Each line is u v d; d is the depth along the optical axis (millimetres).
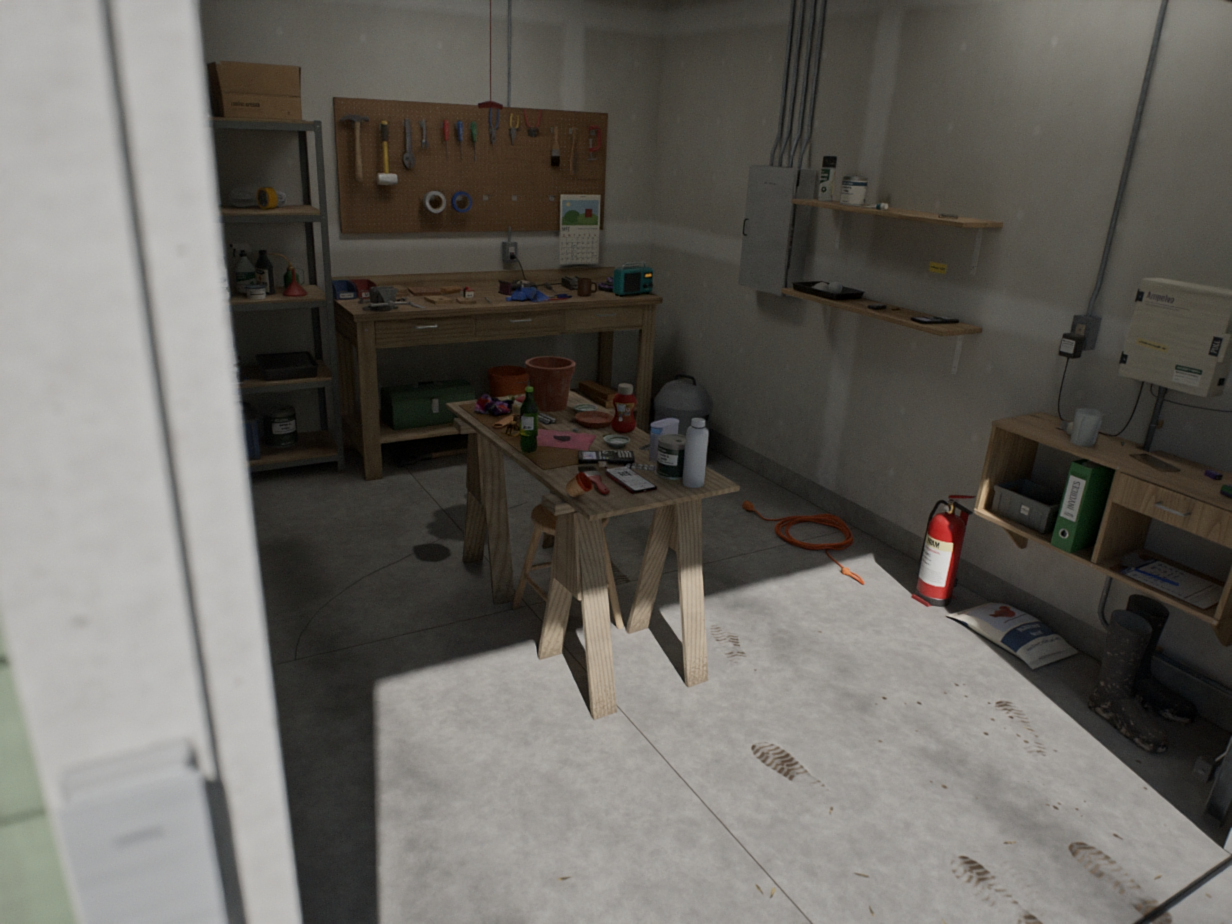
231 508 492
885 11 3730
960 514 3618
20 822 492
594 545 2748
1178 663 2985
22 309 390
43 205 381
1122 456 2899
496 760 2619
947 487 3811
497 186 4959
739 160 4726
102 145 384
